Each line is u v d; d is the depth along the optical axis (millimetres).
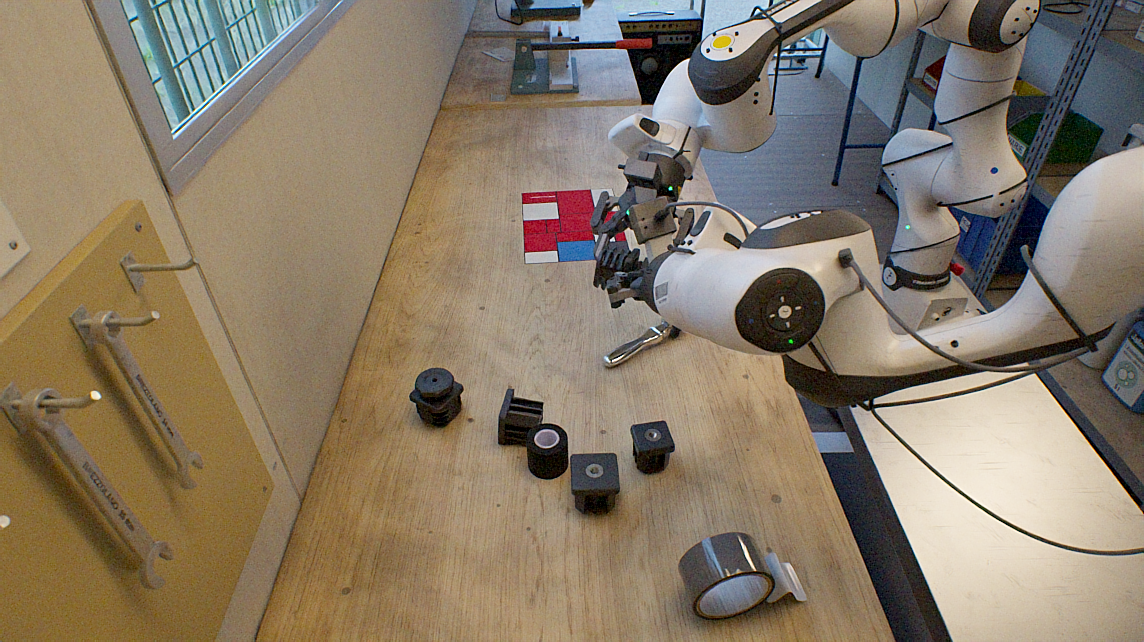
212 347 670
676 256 664
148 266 517
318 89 987
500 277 1267
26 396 397
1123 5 2159
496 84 2110
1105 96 2387
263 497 737
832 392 597
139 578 518
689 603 752
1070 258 480
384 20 1376
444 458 925
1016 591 932
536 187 1552
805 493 865
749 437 942
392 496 876
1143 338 1965
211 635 620
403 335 1138
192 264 515
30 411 393
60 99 470
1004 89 1063
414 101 1645
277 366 821
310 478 915
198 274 647
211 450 632
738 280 533
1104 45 1902
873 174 3531
